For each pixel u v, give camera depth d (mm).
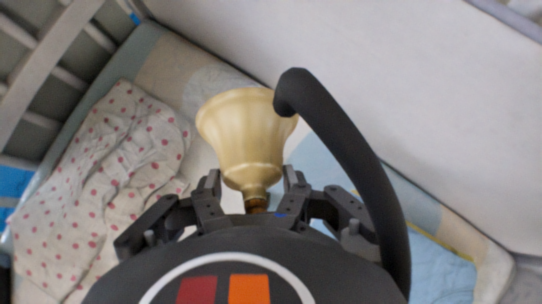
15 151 394
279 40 268
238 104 223
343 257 51
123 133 363
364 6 164
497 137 186
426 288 310
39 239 318
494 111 167
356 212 163
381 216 64
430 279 310
